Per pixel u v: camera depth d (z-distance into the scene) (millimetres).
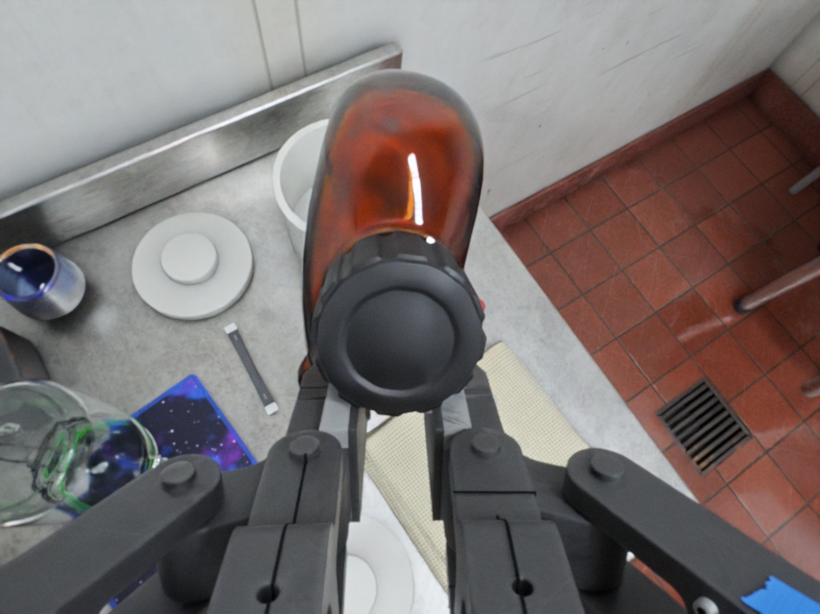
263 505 77
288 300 618
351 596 492
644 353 1526
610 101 1277
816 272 1327
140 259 603
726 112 1875
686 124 1775
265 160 680
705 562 69
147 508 76
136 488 80
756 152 1825
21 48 452
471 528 67
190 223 624
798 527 1396
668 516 76
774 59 1760
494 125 1049
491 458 87
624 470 85
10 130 508
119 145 592
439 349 95
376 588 498
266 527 68
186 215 628
